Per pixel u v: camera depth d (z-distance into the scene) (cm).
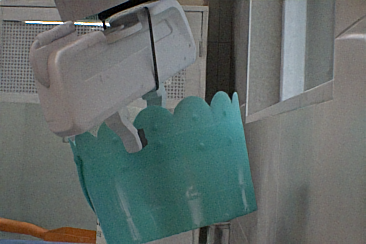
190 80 242.3
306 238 71.2
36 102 243.3
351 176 51.3
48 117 64.1
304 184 74.5
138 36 70.9
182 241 126.3
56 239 147.2
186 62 75.9
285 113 94.4
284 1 175.5
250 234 146.8
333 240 56.9
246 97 180.3
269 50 180.1
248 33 182.0
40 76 62.2
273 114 110.5
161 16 73.0
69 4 66.1
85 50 64.6
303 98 77.9
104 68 66.6
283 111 96.9
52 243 108.6
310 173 70.8
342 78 56.2
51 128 64.4
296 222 79.1
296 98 83.8
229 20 304.3
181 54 75.3
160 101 73.4
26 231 153.4
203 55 242.2
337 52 58.7
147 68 70.9
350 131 52.3
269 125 116.1
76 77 63.4
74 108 62.8
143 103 242.5
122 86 67.8
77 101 63.1
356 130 50.3
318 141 66.7
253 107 180.0
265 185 118.6
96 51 65.7
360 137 48.9
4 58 244.4
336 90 58.6
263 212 119.9
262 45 180.1
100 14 73.4
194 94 242.2
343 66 55.9
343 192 53.9
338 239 54.9
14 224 154.2
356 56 51.1
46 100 63.6
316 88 69.1
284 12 175.3
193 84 242.2
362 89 48.8
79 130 63.3
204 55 242.2
